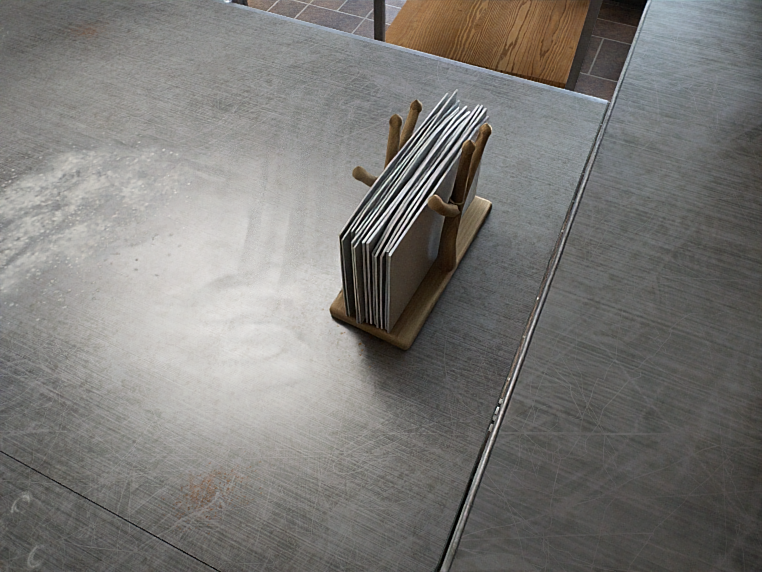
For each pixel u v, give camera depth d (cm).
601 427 14.9
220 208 53.1
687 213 19.2
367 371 43.4
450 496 38.1
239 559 35.9
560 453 14.5
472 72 65.2
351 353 44.3
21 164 56.5
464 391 42.5
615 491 13.9
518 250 50.2
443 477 38.8
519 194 54.1
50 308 46.7
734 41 25.0
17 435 40.5
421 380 43.0
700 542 13.3
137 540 36.5
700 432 14.8
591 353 16.1
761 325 16.6
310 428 40.8
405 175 39.8
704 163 20.6
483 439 40.4
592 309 17.0
